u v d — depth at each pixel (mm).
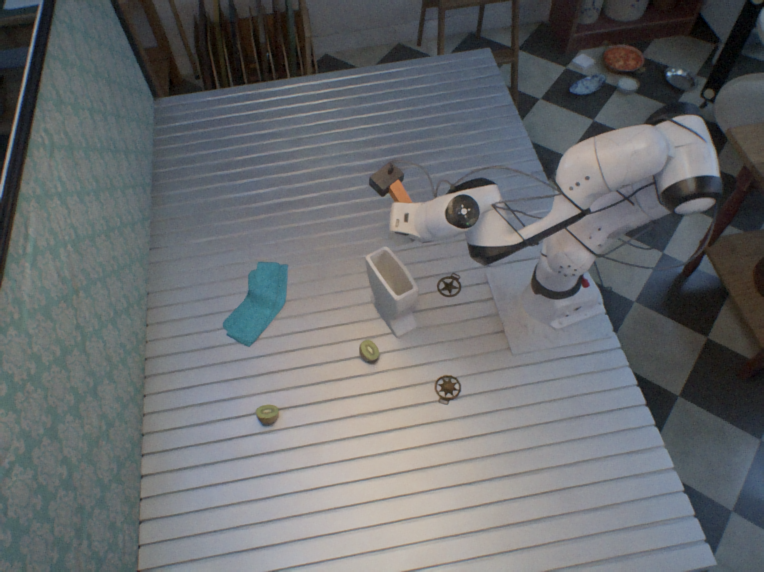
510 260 1822
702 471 2163
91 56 1693
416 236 1311
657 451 1497
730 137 2004
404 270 1567
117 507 1361
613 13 3347
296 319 1749
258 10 3022
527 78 3328
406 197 1355
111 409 1419
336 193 1999
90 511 1232
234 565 1405
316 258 1861
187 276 1849
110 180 1674
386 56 3488
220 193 2024
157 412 1627
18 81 3183
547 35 3518
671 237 2713
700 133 1115
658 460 1485
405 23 3464
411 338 1698
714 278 2588
